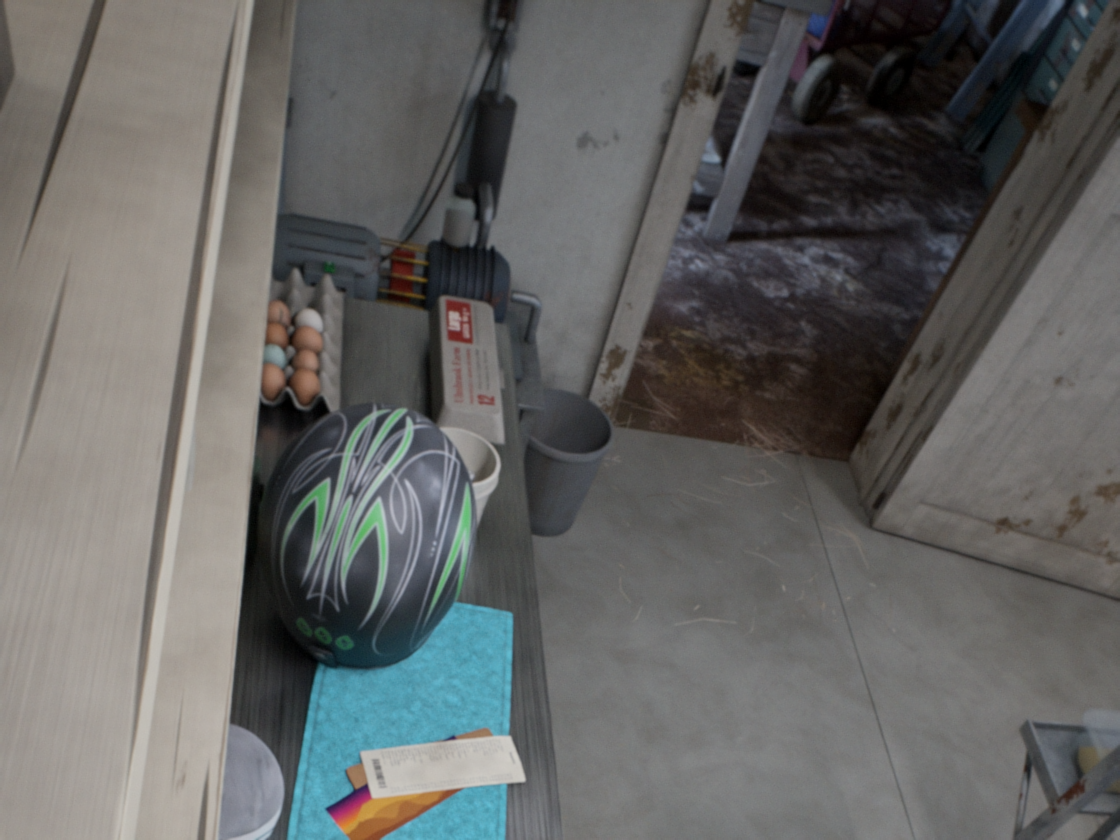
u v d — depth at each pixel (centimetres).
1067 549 313.9
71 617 29.5
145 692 29.1
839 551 309.3
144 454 33.5
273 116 107.4
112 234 39.0
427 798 122.7
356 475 112.7
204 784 64.7
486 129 212.0
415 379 164.5
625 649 268.3
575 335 263.4
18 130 41.1
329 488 112.6
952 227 440.5
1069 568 319.4
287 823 117.7
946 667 292.9
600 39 209.9
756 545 302.0
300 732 124.6
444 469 117.3
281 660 129.5
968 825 263.2
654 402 327.4
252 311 90.0
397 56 209.7
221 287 90.8
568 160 228.6
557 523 279.5
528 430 237.0
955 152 480.3
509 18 196.0
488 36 208.0
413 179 229.5
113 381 34.9
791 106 468.9
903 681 285.8
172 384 35.5
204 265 39.4
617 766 247.5
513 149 225.9
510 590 144.9
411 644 127.1
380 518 112.8
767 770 257.6
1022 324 261.9
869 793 261.3
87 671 28.7
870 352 372.4
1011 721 287.2
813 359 360.8
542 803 127.1
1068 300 256.8
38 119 41.8
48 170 40.2
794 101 450.2
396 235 239.3
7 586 29.6
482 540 148.8
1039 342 266.0
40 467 32.2
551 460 260.2
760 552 300.8
